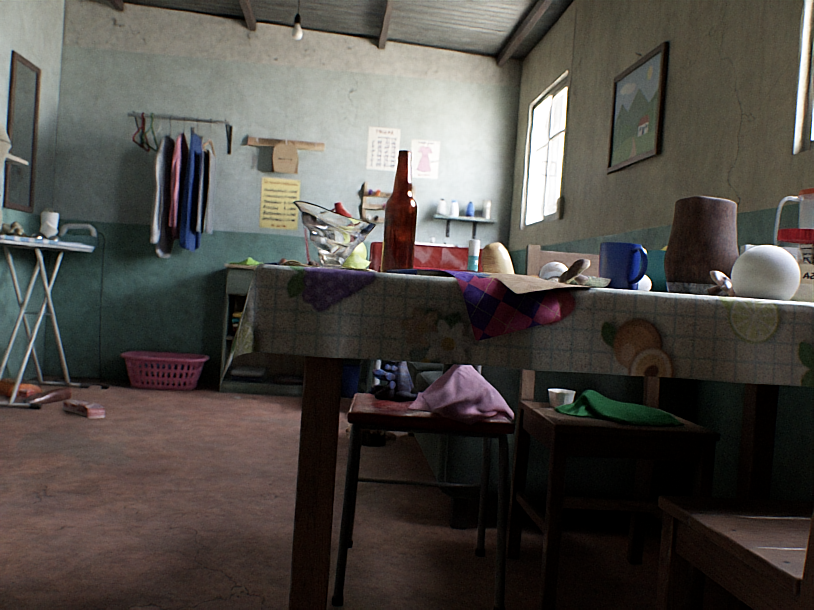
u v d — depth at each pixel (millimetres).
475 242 1829
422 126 5481
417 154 5479
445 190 5504
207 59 5348
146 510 2516
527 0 4435
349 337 1137
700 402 2532
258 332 1132
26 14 4663
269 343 1132
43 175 5096
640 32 3283
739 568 1045
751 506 1231
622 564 2318
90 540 2209
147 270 5360
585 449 1913
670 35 2971
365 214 5453
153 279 5365
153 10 5308
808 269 1309
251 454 3402
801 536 1084
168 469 3049
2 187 4495
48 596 1823
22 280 4873
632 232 3218
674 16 2947
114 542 2206
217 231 5391
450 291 1152
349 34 5435
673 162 2869
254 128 5389
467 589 2044
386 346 1147
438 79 5476
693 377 1184
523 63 5479
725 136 2482
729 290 1362
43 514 2406
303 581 1175
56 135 5309
